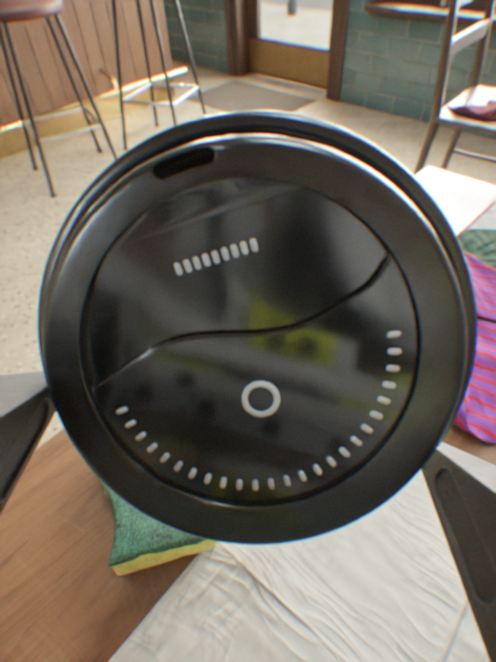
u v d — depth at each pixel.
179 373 0.082
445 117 1.525
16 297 1.661
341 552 0.283
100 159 2.498
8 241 1.937
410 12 2.335
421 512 0.299
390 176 0.081
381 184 0.072
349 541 0.288
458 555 0.094
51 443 0.350
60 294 0.079
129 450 0.087
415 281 0.075
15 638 0.259
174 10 3.551
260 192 0.074
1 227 2.023
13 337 1.509
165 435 0.086
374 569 0.276
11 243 1.925
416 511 0.299
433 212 0.082
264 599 0.267
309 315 0.080
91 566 0.285
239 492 0.088
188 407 0.084
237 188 0.074
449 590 0.266
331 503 0.086
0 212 2.121
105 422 0.085
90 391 0.084
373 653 0.246
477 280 0.458
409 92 2.618
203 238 0.077
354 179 0.072
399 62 2.567
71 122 2.754
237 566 0.280
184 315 0.081
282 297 0.080
